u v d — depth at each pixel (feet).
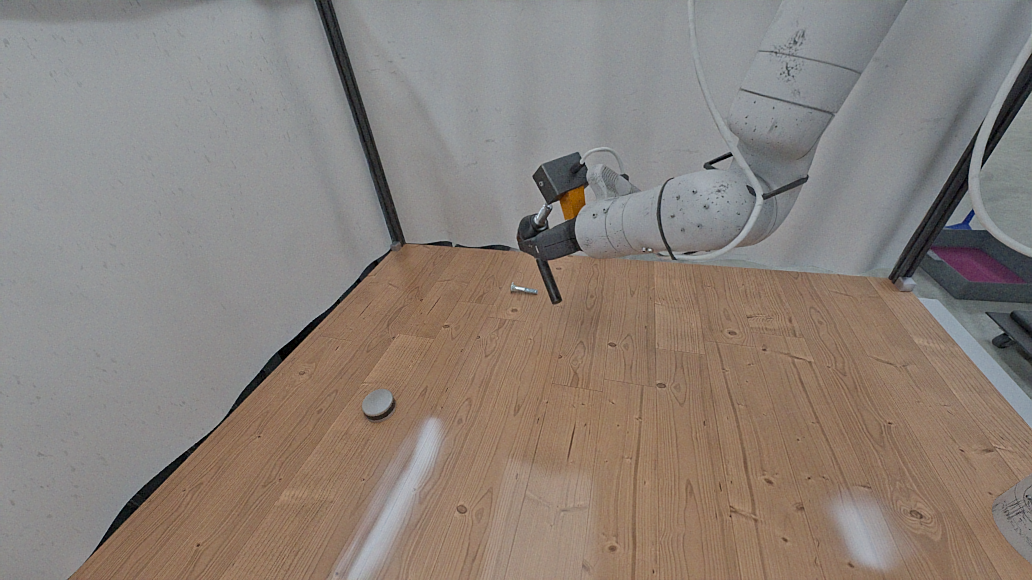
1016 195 8.514
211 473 1.636
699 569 1.214
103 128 1.402
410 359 2.073
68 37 1.299
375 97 2.485
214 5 1.689
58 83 1.277
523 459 1.560
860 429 1.533
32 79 1.215
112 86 1.420
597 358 1.959
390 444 1.670
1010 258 6.498
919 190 2.021
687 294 2.300
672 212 1.094
